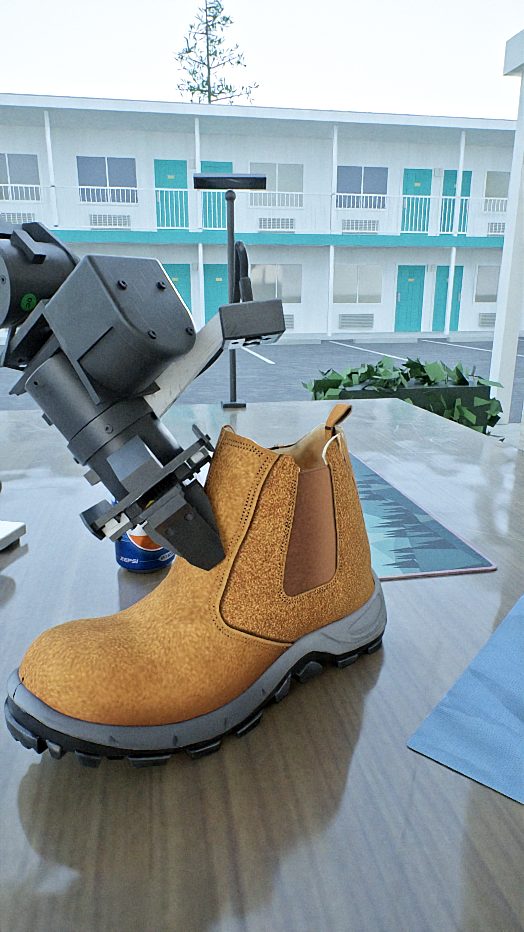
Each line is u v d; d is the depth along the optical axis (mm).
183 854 306
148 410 391
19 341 378
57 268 401
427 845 311
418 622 523
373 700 422
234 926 271
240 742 383
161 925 271
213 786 348
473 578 604
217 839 314
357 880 292
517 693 427
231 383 1529
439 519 763
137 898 284
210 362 476
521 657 470
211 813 330
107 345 342
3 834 318
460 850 308
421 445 1140
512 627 512
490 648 482
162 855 305
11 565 635
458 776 355
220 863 301
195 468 432
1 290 375
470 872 296
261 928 270
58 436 1220
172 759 369
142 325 334
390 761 367
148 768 362
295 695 428
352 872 296
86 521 352
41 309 360
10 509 802
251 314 391
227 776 356
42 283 390
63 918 275
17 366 391
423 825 322
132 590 581
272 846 310
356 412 1463
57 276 400
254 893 286
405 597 566
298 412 1465
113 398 361
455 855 305
